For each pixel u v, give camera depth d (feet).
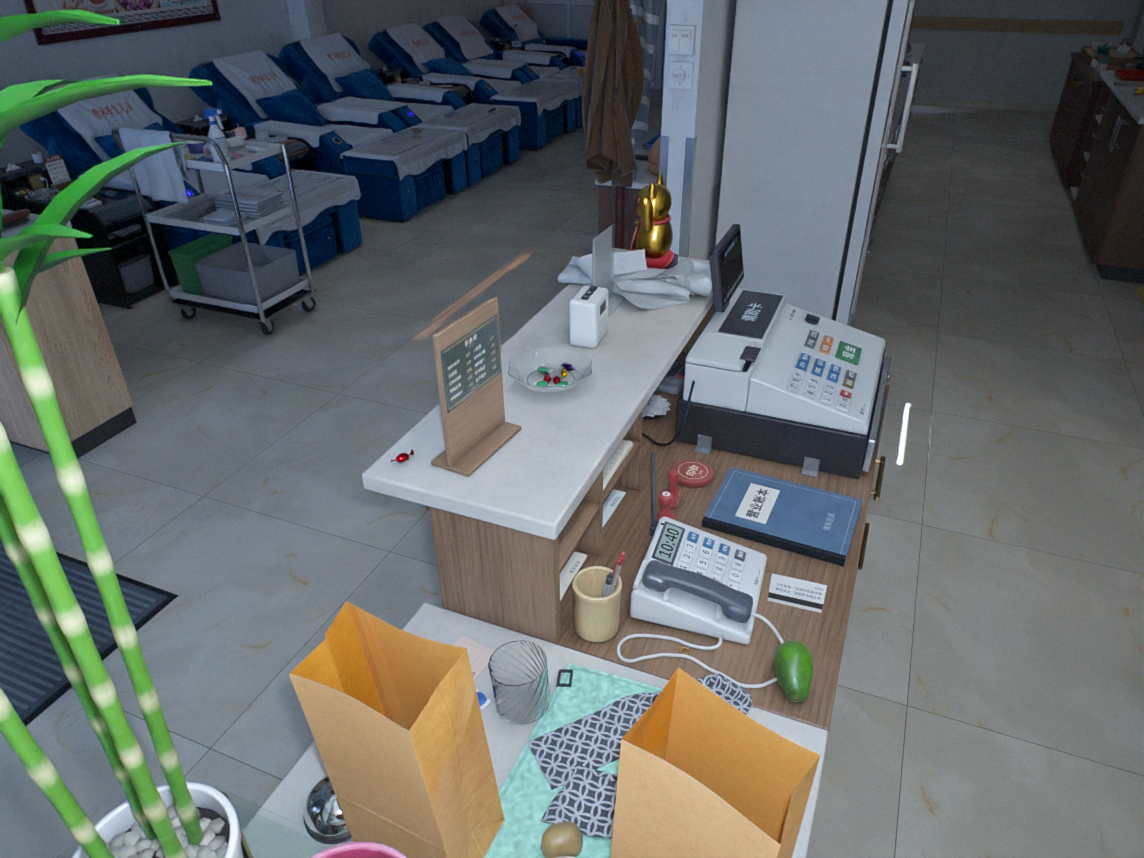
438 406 4.468
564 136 25.119
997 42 26.783
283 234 14.564
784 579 4.214
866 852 5.792
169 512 9.259
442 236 17.271
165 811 1.891
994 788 6.203
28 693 7.068
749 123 9.894
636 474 5.077
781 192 10.157
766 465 5.364
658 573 4.060
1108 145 14.839
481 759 2.927
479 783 2.968
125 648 1.783
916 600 7.916
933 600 7.913
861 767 6.371
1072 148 19.155
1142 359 12.115
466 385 3.851
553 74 26.340
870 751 6.492
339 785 2.933
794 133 9.748
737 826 2.206
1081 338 12.739
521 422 4.314
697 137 9.278
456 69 24.774
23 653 7.455
